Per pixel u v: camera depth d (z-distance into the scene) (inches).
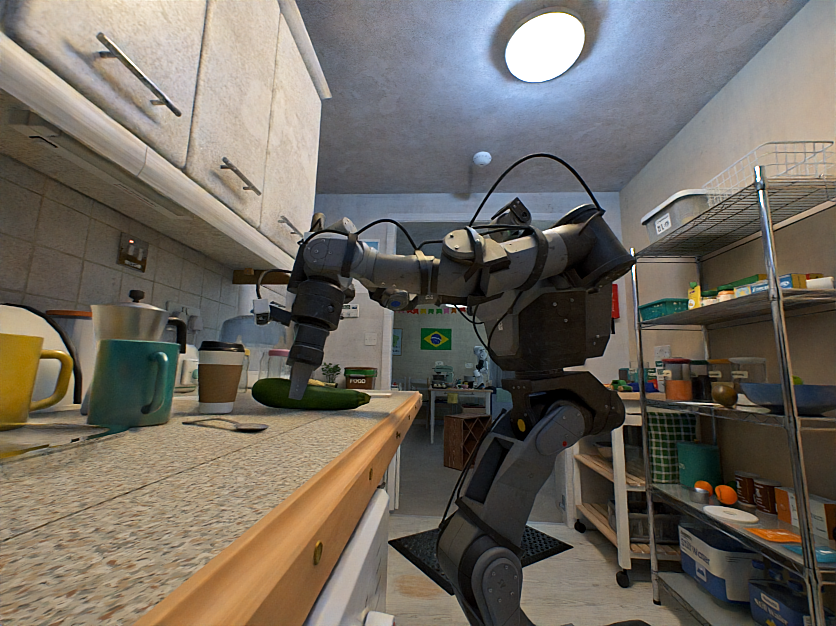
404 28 57.54
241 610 4.74
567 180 101.06
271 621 5.35
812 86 51.19
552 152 88.55
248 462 10.77
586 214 28.40
